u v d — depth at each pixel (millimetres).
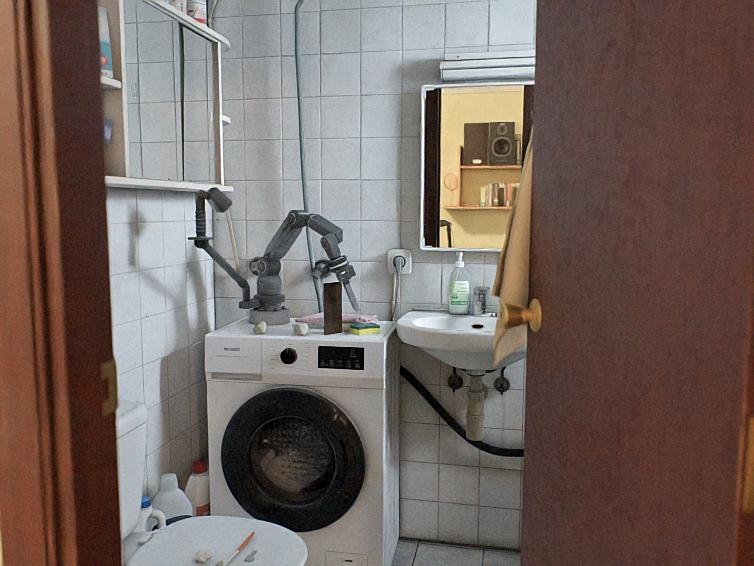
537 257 1289
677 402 757
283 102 2445
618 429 918
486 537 2465
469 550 2451
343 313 2486
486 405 2410
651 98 817
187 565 1543
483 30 2268
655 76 807
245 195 2518
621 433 908
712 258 685
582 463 1055
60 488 691
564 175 1133
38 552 689
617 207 918
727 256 659
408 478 2504
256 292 2551
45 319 668
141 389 2092
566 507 1130
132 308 2031
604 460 967
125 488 1686
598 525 990
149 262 2119
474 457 2441
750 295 622
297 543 1651
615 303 926
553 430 1197
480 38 2273
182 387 2355
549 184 1214
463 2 2273
